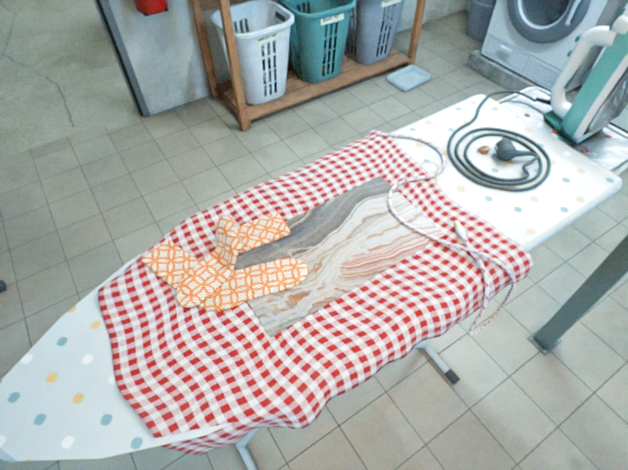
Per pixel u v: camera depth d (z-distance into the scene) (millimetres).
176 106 2537
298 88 2536
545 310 1638
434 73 2774
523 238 749
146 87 2359
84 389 579
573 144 951
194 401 566
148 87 2365
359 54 2663
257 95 2371
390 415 1388
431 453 1315
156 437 539
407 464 1296
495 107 1010
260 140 2324
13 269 1770
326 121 2436
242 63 2196
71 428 547
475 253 713
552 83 2400
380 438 1343
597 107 874
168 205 2007
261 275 690
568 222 780
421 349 1536
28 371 595
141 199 2033
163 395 572
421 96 2600
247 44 2100
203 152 2259
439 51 2964
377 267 706
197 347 617
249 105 2421
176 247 729
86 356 610
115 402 568
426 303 654
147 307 660
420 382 1459
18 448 531
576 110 918
